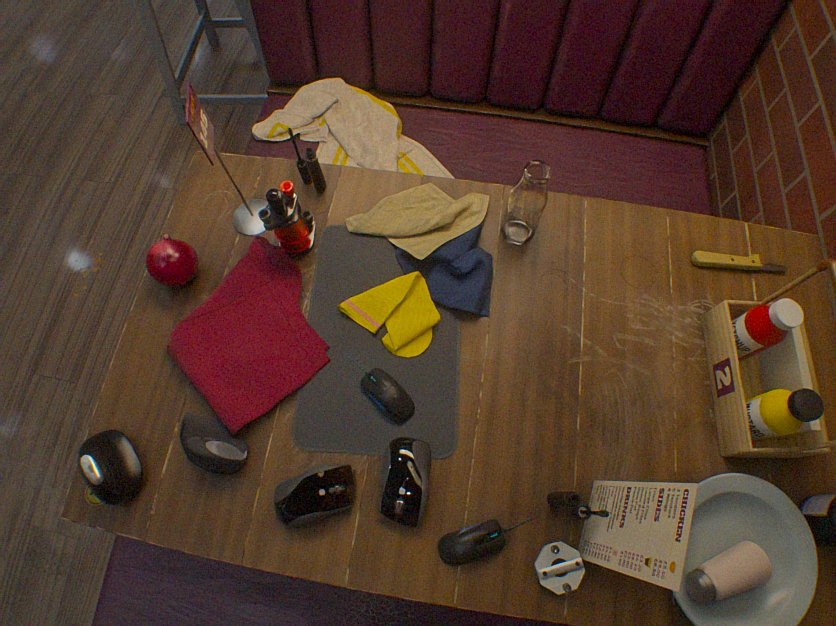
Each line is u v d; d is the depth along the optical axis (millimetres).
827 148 796
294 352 716
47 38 2114
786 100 928
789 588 577
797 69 895
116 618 841
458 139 1238
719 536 621
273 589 864
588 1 996
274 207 676
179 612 847
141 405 702
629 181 1185
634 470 660
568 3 1028
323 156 1220
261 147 1239
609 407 694
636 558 503
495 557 623
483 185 837
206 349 706
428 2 1067
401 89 1273
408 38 1144
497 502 649
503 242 795
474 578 614
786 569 591
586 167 1202
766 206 972
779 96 953
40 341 1536
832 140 784
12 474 1375
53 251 1664
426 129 1251
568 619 593
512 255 786
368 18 1132
